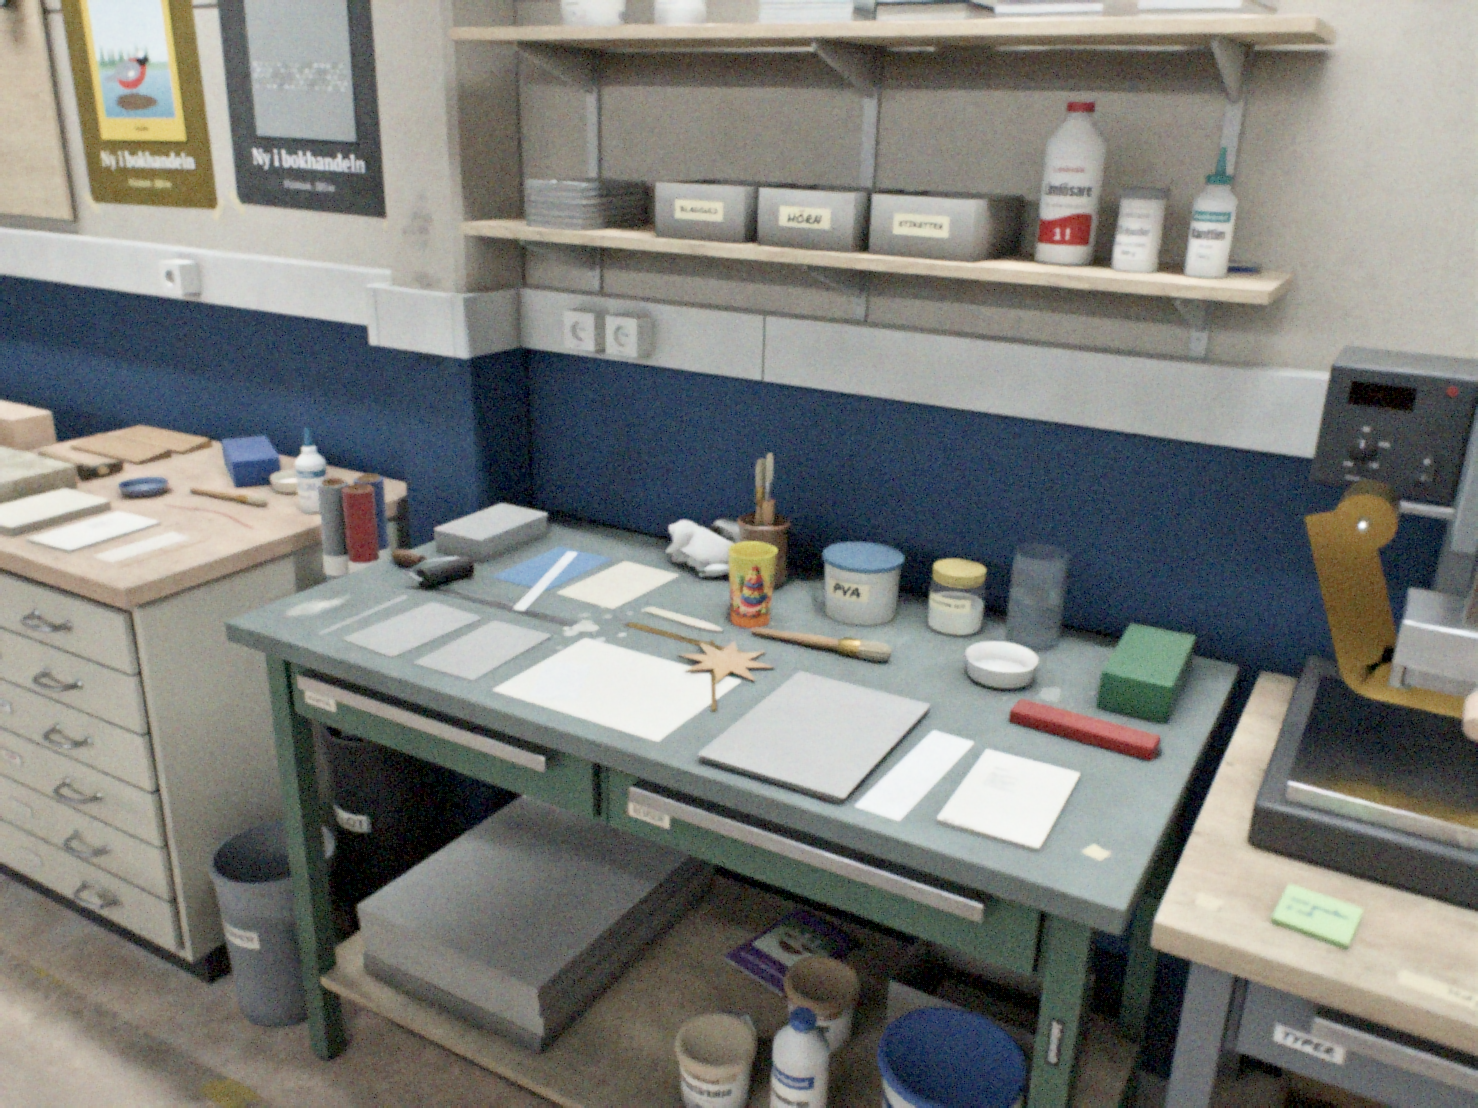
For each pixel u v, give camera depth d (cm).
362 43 257.9
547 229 216.9
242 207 290.3
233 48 277.1
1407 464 155.0
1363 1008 121.9
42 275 327.3
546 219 218.7
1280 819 141.6
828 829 149.4
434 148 230.8
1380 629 147.6
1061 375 196.7
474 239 237.9
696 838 166.3
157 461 287.9
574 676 183.2
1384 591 146.2
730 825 158.0
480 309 238.8
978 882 140.6
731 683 182.6
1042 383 198.6
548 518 254.7
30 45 307.2
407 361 250.0
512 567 226.5
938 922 149.9
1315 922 129.6
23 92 313.9
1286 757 152.8
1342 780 142.7
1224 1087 203.1
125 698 224.6
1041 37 169.9
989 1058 181.9
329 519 235.7
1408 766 146.2
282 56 270.3
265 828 245.3
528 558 231.6
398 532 269.4
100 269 314.0
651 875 231.8
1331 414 157.8
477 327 239.1
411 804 254.6
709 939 236.3
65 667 232.2
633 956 227.8
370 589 214.7
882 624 205.5
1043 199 180.6
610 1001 219.1
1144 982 208.5
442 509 257.1
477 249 239.2
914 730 170.0
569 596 213.6
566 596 213.9
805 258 192.2
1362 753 149.0
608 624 202.6
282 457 293.8
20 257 330.0
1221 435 186.9
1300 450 181.8
